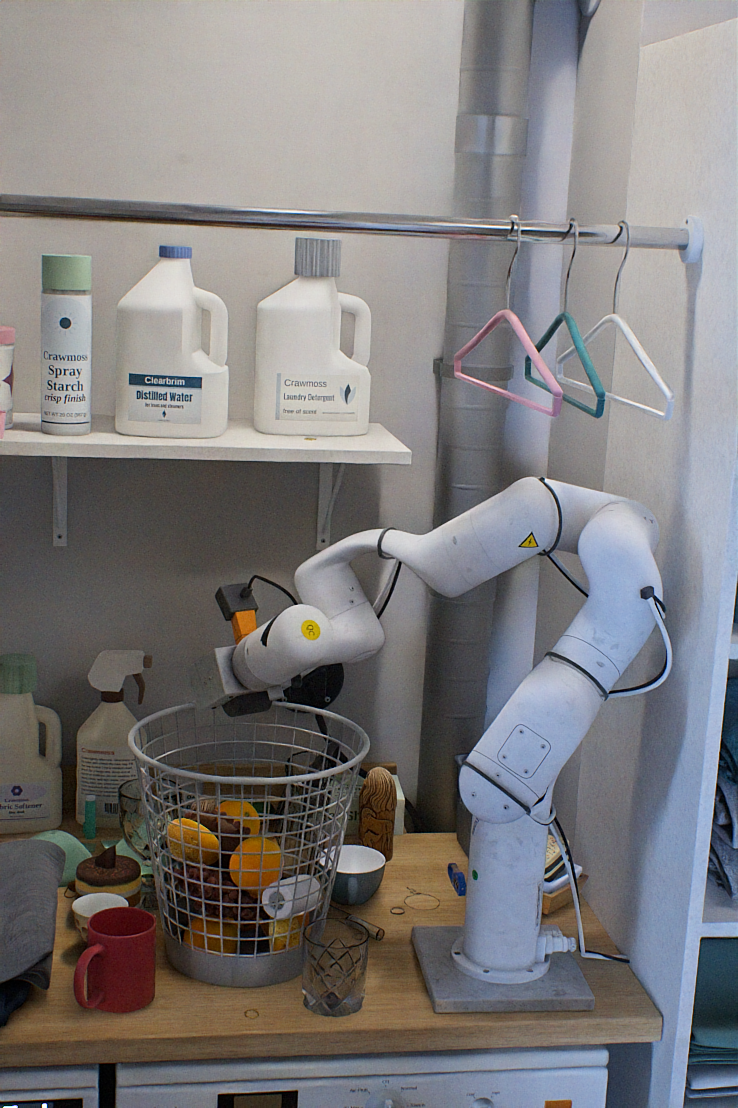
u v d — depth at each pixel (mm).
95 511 2317
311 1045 1794
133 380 2071
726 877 1880
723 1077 1902
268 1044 1785
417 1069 1835
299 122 2236
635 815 1975
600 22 2169
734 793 1852
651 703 1921
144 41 2179
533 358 1674
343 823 1914
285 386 2153
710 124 1753
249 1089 1805
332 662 1876
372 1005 1852
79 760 2320
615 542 1725
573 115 2296
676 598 1839
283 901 1851
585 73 2236
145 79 2190
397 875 2221
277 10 2197
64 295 2023
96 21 2163
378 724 2464
